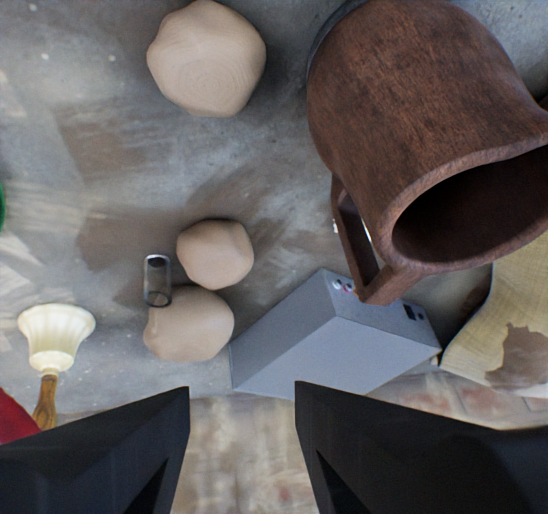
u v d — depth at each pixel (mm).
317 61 310
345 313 530
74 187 410
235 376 621
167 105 365
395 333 576
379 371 649
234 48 290
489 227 294
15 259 465
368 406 76
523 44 376
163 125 377
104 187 415
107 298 538
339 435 71
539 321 553
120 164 399
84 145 379
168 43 286
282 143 411
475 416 851
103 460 55
